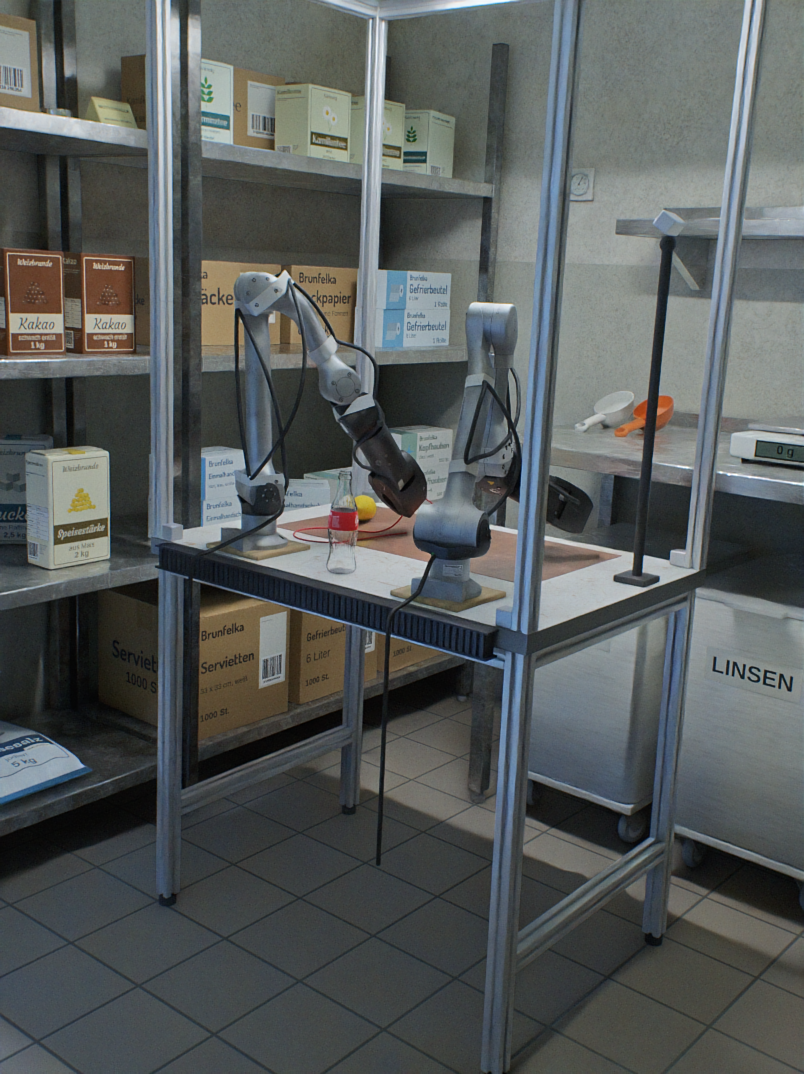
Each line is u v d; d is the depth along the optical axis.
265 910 2.383
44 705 2.954
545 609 1.865
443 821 2.796
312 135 2.831
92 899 2.401
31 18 2.616
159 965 2.190
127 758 2.678
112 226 2.870
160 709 2.306
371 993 2.133
